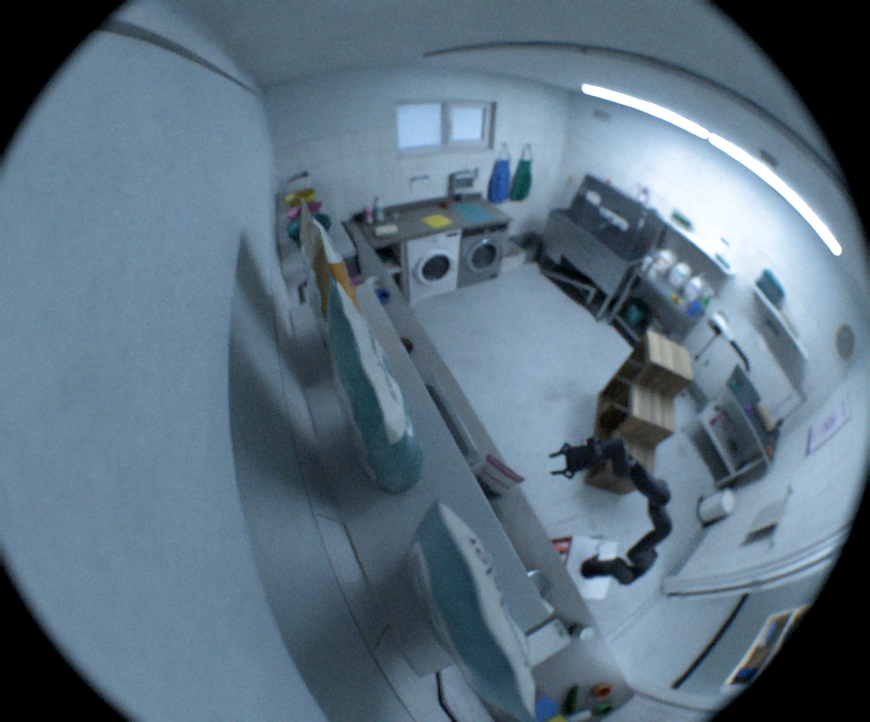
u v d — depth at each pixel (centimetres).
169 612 5.3
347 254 86.1
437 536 16.8
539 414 242.3
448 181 291.0
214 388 20.0
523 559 101.2
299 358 65.3
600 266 269.0
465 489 47.0
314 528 29.9
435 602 16.5
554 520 185.5
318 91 165.9
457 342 294.1
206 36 15.9
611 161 240.1
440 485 47.6
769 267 109.5
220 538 12.4
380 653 23.0
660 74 33.8
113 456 6.9
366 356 25.7
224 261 30.4
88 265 6.9
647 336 174.8
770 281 104.0
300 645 12.2
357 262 208.6
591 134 242.2
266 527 18.9
